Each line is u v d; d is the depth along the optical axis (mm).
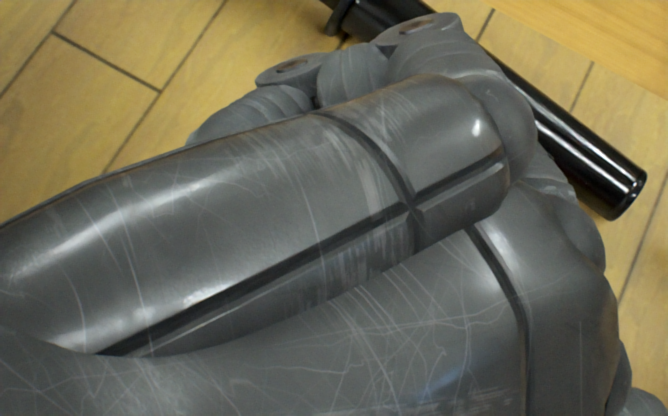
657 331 373
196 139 158
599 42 428
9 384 96
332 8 383
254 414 106
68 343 100
